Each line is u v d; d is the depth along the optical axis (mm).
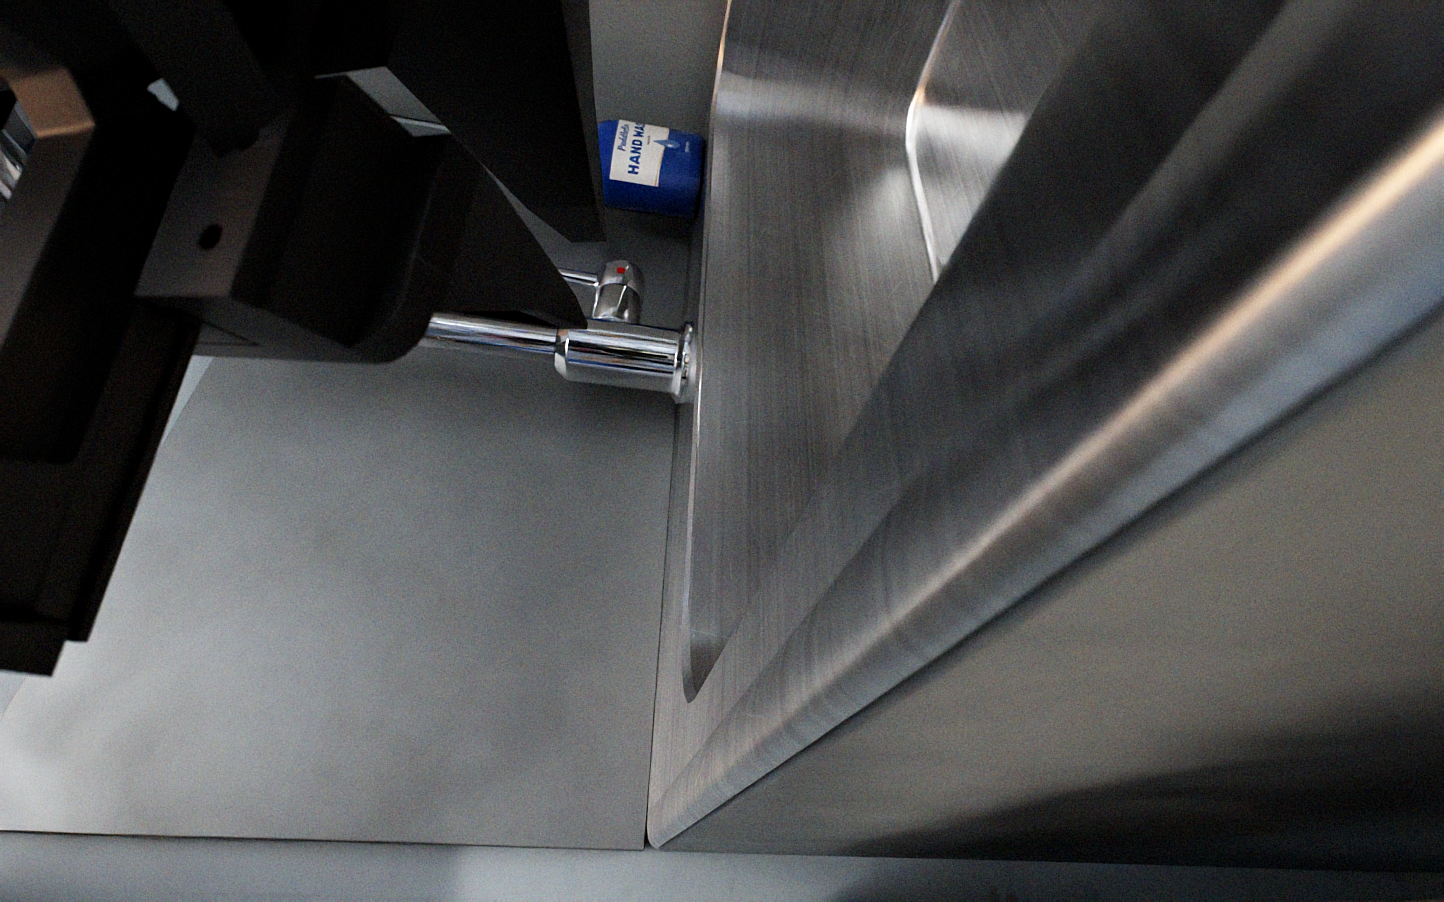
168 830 300
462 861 319
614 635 383
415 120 613
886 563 78
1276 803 161
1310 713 90
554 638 376
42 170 73
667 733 304
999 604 60
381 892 308
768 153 501
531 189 153
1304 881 385
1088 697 85
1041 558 54
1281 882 383
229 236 70
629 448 453
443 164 83
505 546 400
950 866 356
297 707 335
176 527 372
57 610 72
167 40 65
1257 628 64
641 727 359
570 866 326
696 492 335
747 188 474
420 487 411
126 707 322
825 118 519
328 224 76
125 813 301
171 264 72
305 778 319
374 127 81
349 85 77
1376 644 67
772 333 399
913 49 490
